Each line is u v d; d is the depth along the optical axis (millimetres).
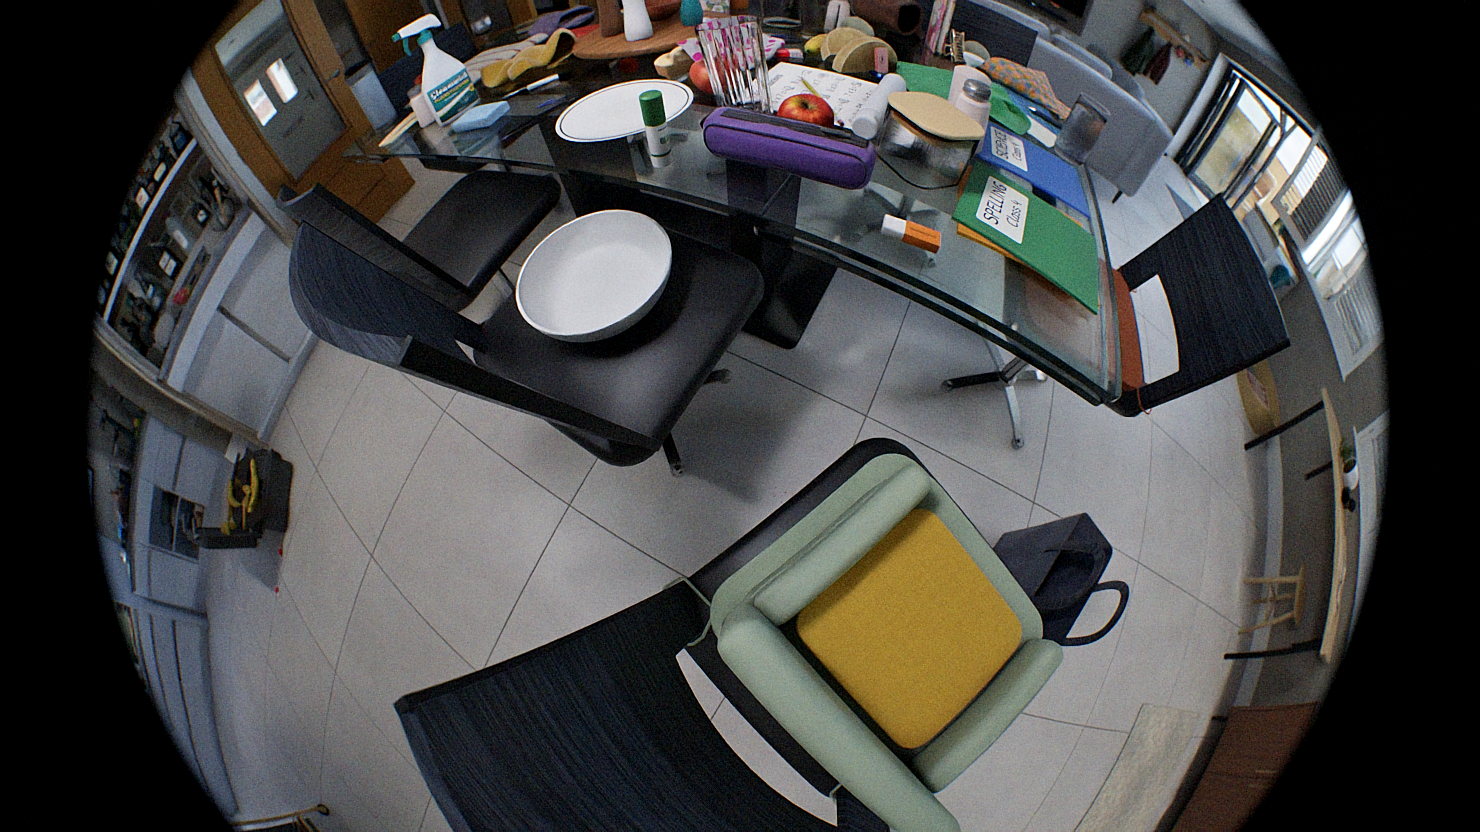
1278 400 855
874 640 382
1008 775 681
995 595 389
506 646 880
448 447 1086
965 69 356
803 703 248
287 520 974
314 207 333
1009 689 313
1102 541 639
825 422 1089
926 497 447
